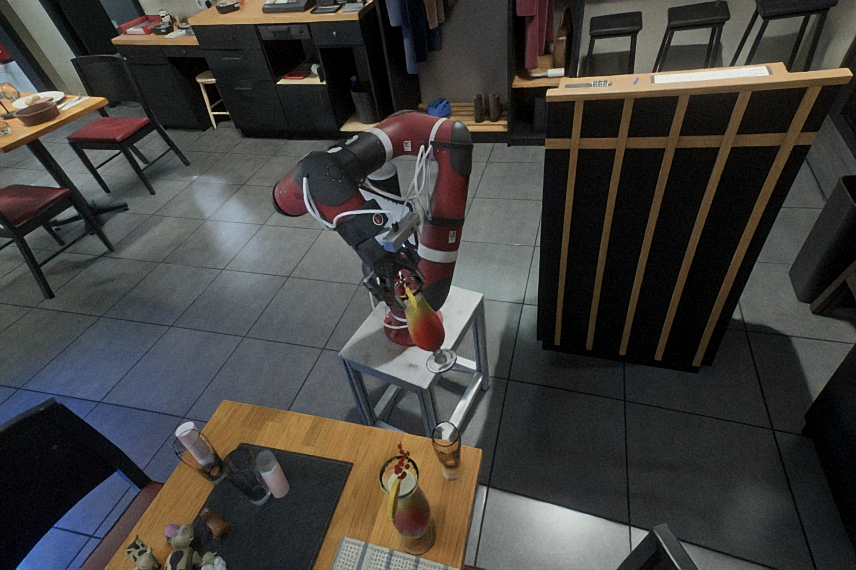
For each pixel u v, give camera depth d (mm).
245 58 3887
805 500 1659
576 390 2034
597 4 3461
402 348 1597
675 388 1989
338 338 2439
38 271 2926
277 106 4088
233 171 3994
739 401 1921
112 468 1425
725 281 1666
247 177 3886
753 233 1528
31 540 1314
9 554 1276
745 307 2249
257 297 2767
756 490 1690
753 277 2375
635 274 1764
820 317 2165
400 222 876
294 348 2431
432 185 3423
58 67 5311
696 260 1657
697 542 1597
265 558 999
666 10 3383
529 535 1659
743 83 1279
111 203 3826
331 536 1012
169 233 3404
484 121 3794
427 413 1565
